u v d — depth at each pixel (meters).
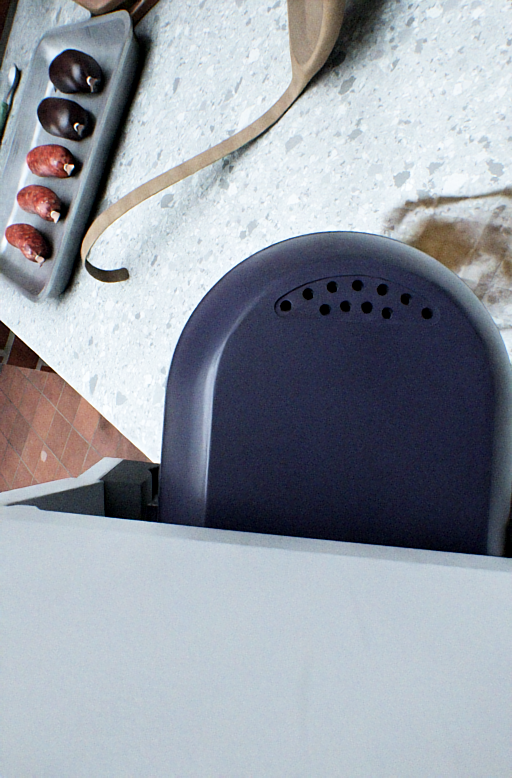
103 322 0.471
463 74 0.256
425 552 0.055
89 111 0.540
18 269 0.616
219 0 0.407
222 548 0.053
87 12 0.580
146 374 0.414
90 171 0.483
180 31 0.442
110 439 2.002
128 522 0.060
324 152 0.313
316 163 0.316
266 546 0.054
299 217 0.321
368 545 0.057
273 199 0.338
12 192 0.642
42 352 0.553
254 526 0.078
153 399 0.403
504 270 0.231
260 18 0.370
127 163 0.477
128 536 0.054
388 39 0.290
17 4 0.762
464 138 0.252
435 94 0.266
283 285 0.079
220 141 0.385
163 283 0.413
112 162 0.497
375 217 0.282
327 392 0.078
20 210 0.642
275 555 0.052
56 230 0.560
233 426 0.078
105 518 0.061
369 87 0.295
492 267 0.234
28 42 0.704
